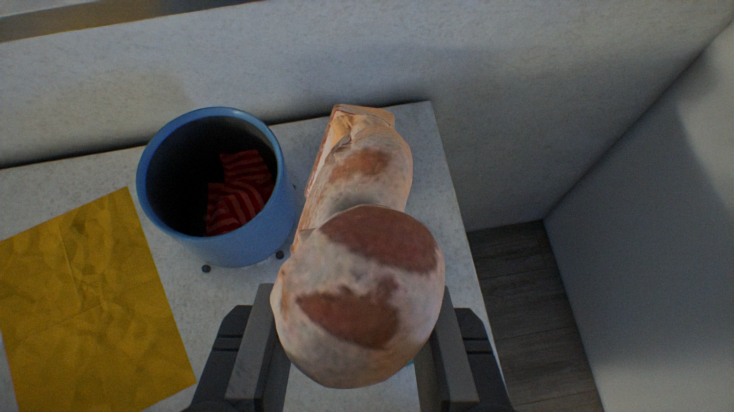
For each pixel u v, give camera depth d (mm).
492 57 706
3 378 608
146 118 700
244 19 559
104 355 616
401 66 690
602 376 1308
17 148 713
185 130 568
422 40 645
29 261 663
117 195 696
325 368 88
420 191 688
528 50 705
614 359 1231
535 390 1353
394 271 87
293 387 598
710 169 813
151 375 606
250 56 618
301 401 592
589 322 1333
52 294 646
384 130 169
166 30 553
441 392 86
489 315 1430
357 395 593
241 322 108
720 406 878
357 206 98
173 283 648
